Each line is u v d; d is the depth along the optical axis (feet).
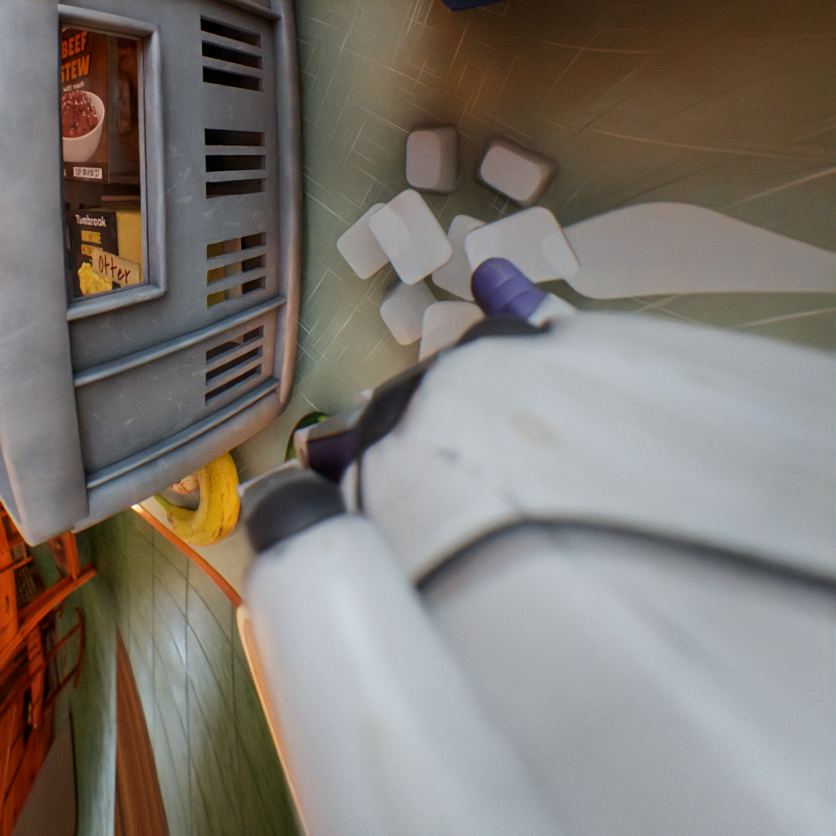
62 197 0.412
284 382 0.649
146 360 0.459
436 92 0.499
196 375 0.541
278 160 0.644
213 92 0.546
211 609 5.007
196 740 5.532
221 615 4.826
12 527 12.732
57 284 0.384
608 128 0.340
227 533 0.763
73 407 0.395
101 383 0.444
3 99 0.348
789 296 0.301
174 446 0.493
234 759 4.836
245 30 0.595
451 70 0.475
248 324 0.609
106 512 0.422
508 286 0.262
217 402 0.573
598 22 0.343
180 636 5.736
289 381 0.660
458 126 0.476
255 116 0.605
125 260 0.840
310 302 0.689
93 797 9.396
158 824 6.603
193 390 0.539
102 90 0.869
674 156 0.318
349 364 0.622
